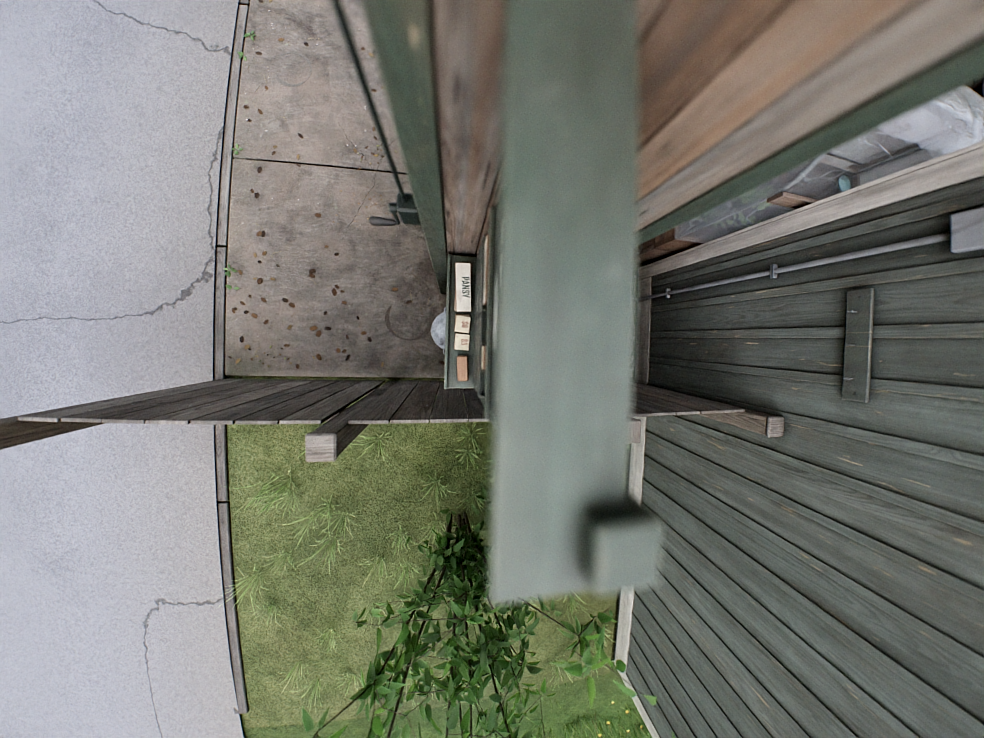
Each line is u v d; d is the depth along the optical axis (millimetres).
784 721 1017
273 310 1732
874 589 826
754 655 1180
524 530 203
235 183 1671
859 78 278
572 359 207
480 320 750
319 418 944
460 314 1004
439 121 390
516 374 200
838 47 249
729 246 1421
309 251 1762
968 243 650
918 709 674
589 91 205
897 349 824
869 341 879
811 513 1027
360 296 1826
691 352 1663
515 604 1162
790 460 1116
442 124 395
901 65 255
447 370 995
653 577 196
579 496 211
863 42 240
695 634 1506
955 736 598
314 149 1750
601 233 209
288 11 1690
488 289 627
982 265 647
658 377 1934
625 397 216
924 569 717
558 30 200
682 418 1713
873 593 823
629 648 2068
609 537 189
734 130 382
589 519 203
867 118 322
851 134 352
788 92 310
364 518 1880
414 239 1879
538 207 200
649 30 257
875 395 873
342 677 1869
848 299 937
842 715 845
